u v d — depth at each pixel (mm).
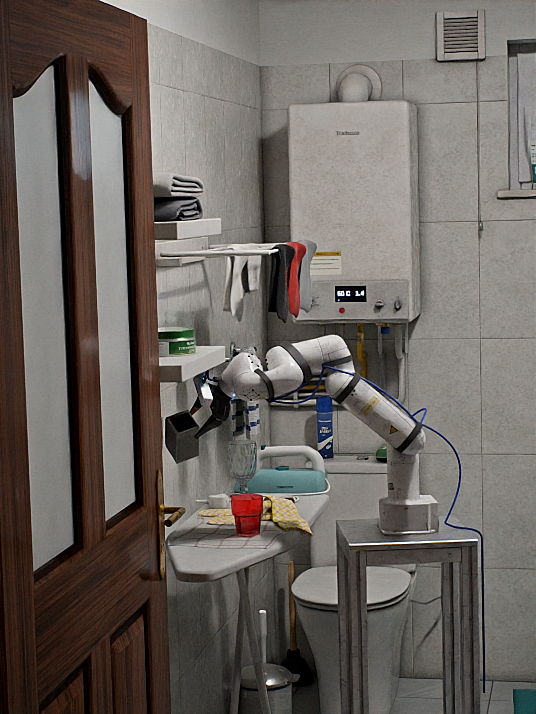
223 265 4862
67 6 2881
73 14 2915
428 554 3832
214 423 3907
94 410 3022
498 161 5323
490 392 5410
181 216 3602
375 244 5142
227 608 4884
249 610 3992
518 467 5418
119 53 3203
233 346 4951
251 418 4804
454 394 5435
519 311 5362
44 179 2807
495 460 5431
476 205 5352
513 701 5273
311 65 5411
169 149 4235
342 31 5378
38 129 2778
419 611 5539
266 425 5504
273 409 5565
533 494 5418
